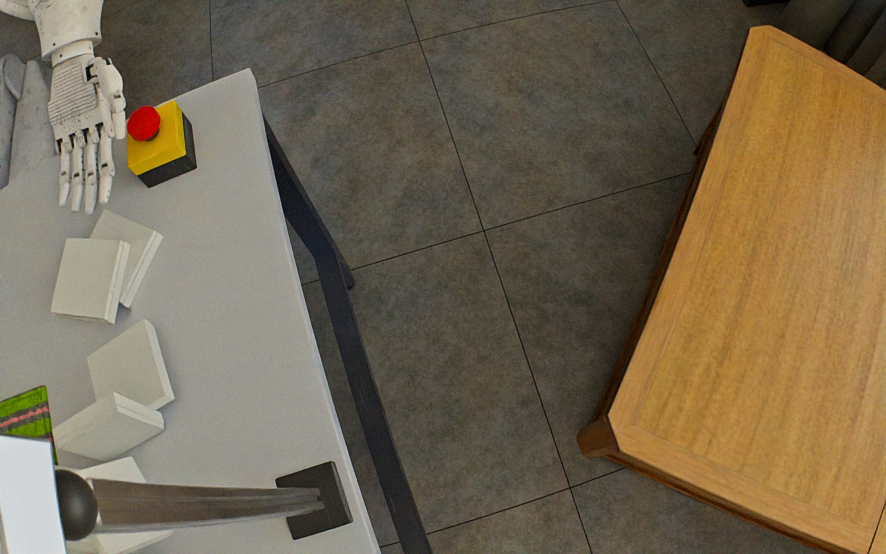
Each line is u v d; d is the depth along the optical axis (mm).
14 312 571
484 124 1478
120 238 583
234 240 603
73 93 507
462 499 1182
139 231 585
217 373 556
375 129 1471
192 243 602
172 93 1519
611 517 1171
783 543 1143
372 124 1476
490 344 1292
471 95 1508
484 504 1179
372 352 1283
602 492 1188
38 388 538
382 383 1261
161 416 537
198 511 265
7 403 529
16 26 1685
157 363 530
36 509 137
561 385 1263
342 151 1449
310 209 961
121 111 508
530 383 1264
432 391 1257
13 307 573
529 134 1469
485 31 1583
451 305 1320
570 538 1157
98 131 531
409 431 1228
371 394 1033
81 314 535
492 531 1161
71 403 539
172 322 572
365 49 1560
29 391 536
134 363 530
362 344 1079
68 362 554
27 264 592
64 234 605
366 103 1498
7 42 1657
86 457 520
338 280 1103
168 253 598
